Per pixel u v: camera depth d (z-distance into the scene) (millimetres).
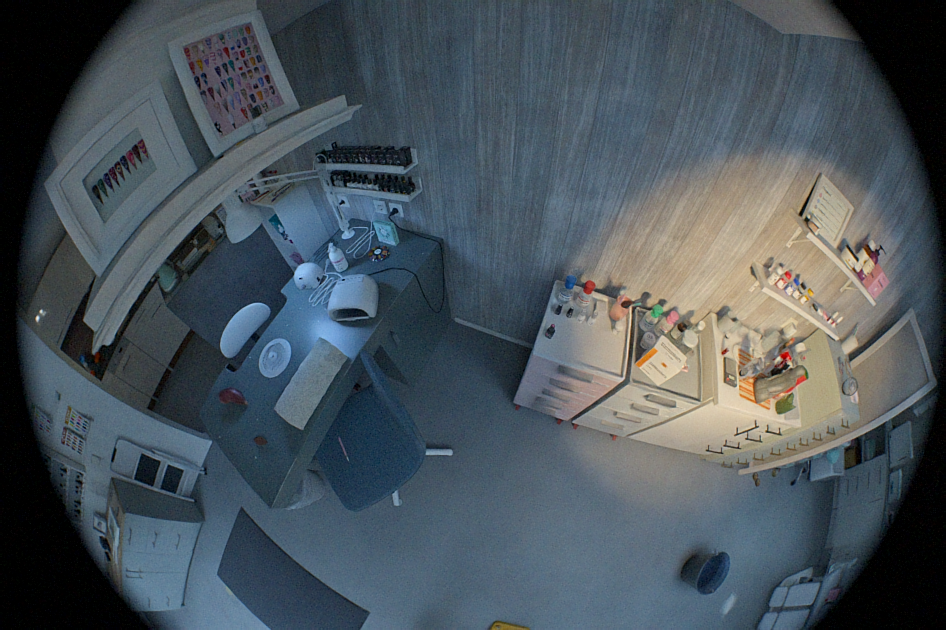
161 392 1350
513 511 1203
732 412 717
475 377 1715
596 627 633
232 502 986
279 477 627
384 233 1257
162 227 223
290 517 1047
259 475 613
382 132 927
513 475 1336
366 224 1424
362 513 1154
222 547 708
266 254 1598
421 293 1369
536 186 906
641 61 418
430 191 1113
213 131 277
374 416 1042
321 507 1136
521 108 688
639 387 847
